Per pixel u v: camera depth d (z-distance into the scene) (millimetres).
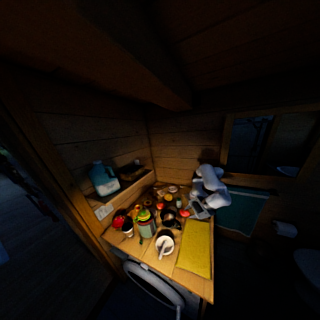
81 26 135
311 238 860
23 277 1044
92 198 546
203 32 279
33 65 350
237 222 992
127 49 185
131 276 758
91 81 483
